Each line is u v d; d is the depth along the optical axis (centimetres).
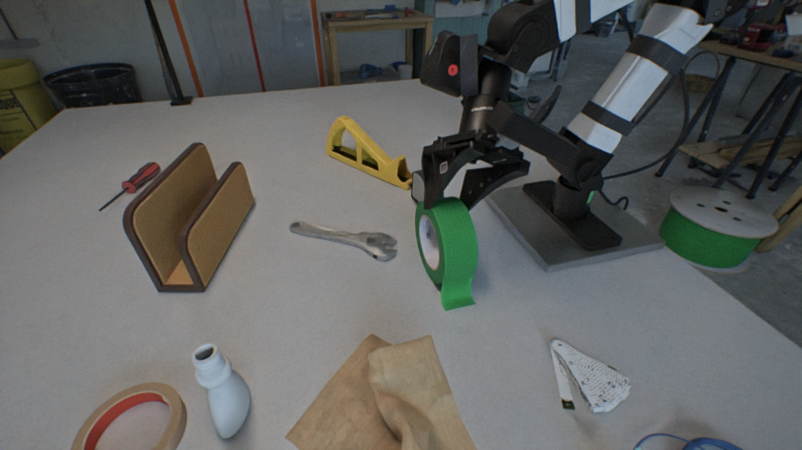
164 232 54.5
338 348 47.1
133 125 107.3
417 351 41.9
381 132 101.8
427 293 54.4
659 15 49.5
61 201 75.2
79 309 52.5
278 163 87.6
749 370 44.2
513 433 38.7
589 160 56.4
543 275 57.2
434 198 49.6
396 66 313.8
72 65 267.9
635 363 45.0
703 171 240.5
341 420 39.1
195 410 40.9
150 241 51.4
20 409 41.1
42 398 42.1
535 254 59.5
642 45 50.7
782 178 216.0
